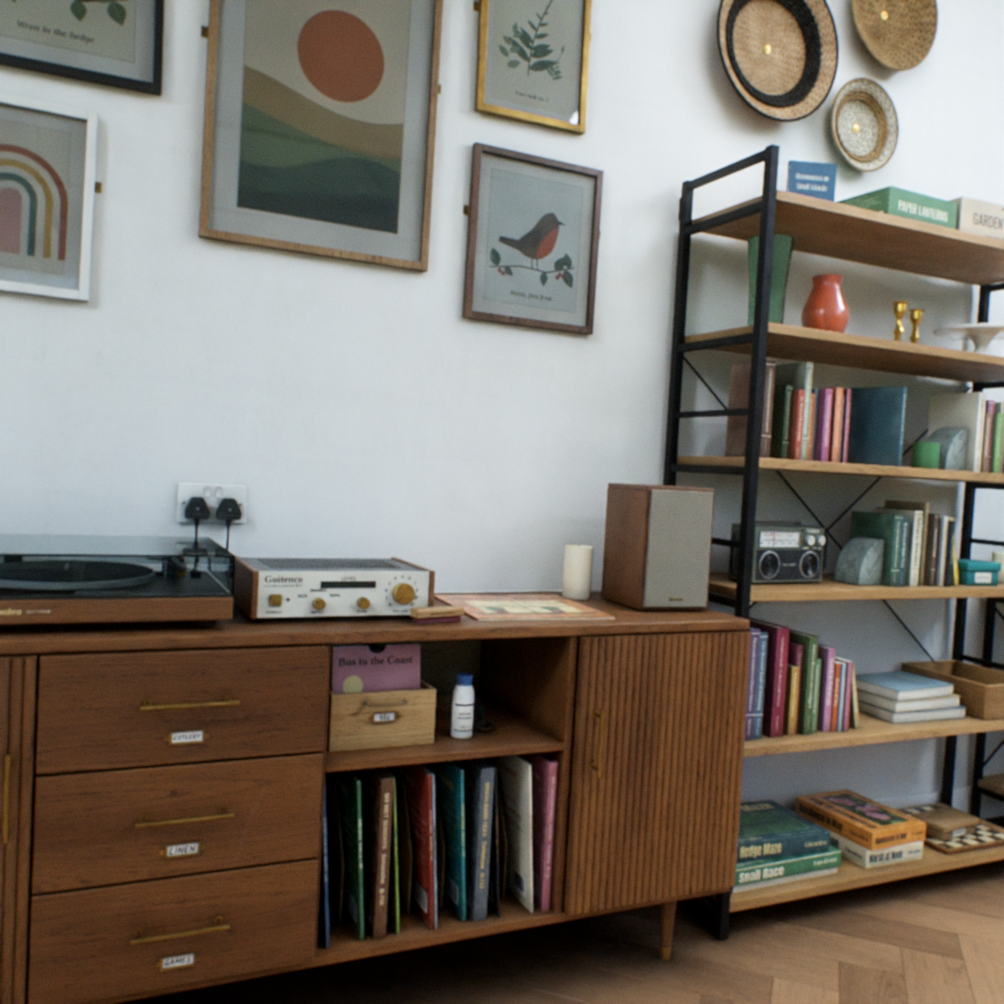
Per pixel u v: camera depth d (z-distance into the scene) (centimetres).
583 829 191.9
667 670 198.5
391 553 221.4
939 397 269.3
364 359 215.7
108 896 153.4
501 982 200.0
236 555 206.1
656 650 197.4
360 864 176.6
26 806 147.4
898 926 235.3
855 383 280.6
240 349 203.8
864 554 246.8
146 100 192.8
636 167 243.6
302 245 206.0
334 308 212.0
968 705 266.3
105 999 156.1
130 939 155.3
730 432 236.2
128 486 195.8
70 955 151.5
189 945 159.4
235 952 162.9
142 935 156.0
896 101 280.7
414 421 221.8
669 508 211.7
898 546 247.2
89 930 152.5
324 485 213.5
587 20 232.5
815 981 207.2
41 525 189.3
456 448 226.8
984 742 307.3
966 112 293.5
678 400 247.6
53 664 147.8
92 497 193.0
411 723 184.0
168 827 156.8
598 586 246.4
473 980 200.1
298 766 165.6
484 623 185.0
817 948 221.9
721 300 257.7
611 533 226.2
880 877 244.7
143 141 193.0
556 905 192.9
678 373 247.0
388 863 178.5
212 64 195.7
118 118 190.7
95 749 151.2
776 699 232.4
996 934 233.9
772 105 255.6
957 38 289.8
